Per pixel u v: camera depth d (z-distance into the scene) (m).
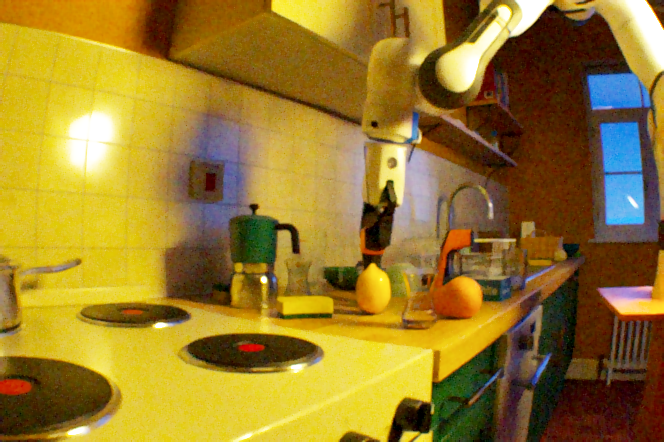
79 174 0.715
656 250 2.486
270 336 0.524
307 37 0.818
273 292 0.807
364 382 0.379
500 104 2.361
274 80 1.068
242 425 0.274
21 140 0.609
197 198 0.938
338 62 0.952
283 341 0.501
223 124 1.013
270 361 0.414
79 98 0.706
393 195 0.716
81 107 0.711
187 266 0.926
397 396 0.423
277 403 0.321
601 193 2.877
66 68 0.675
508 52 3.180
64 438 0.203
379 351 0.490
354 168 1.463
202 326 0.599
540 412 1.503
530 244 2.342
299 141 1.239
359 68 0.988
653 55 0.600
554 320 1.610
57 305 0.634
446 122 1.675
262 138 1.120
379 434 0.394
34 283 0.631
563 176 2.934
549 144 2.999
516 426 1.051
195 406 0.300
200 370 0.393
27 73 0.605
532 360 1.162
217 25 0.783
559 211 2.947
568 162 2.911
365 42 0.944
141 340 0.485
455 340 0.541
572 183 2.892
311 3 0.787
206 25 0.805
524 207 3.108
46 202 0.657
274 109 1.156
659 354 0.601
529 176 3.090
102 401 0.262
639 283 2.552
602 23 2.697
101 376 0.314
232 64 0.947
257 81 1.071
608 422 1.917
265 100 1.128
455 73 0.635
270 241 0.806
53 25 0.643
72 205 0.703
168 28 0.877
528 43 3.078
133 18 0.798
